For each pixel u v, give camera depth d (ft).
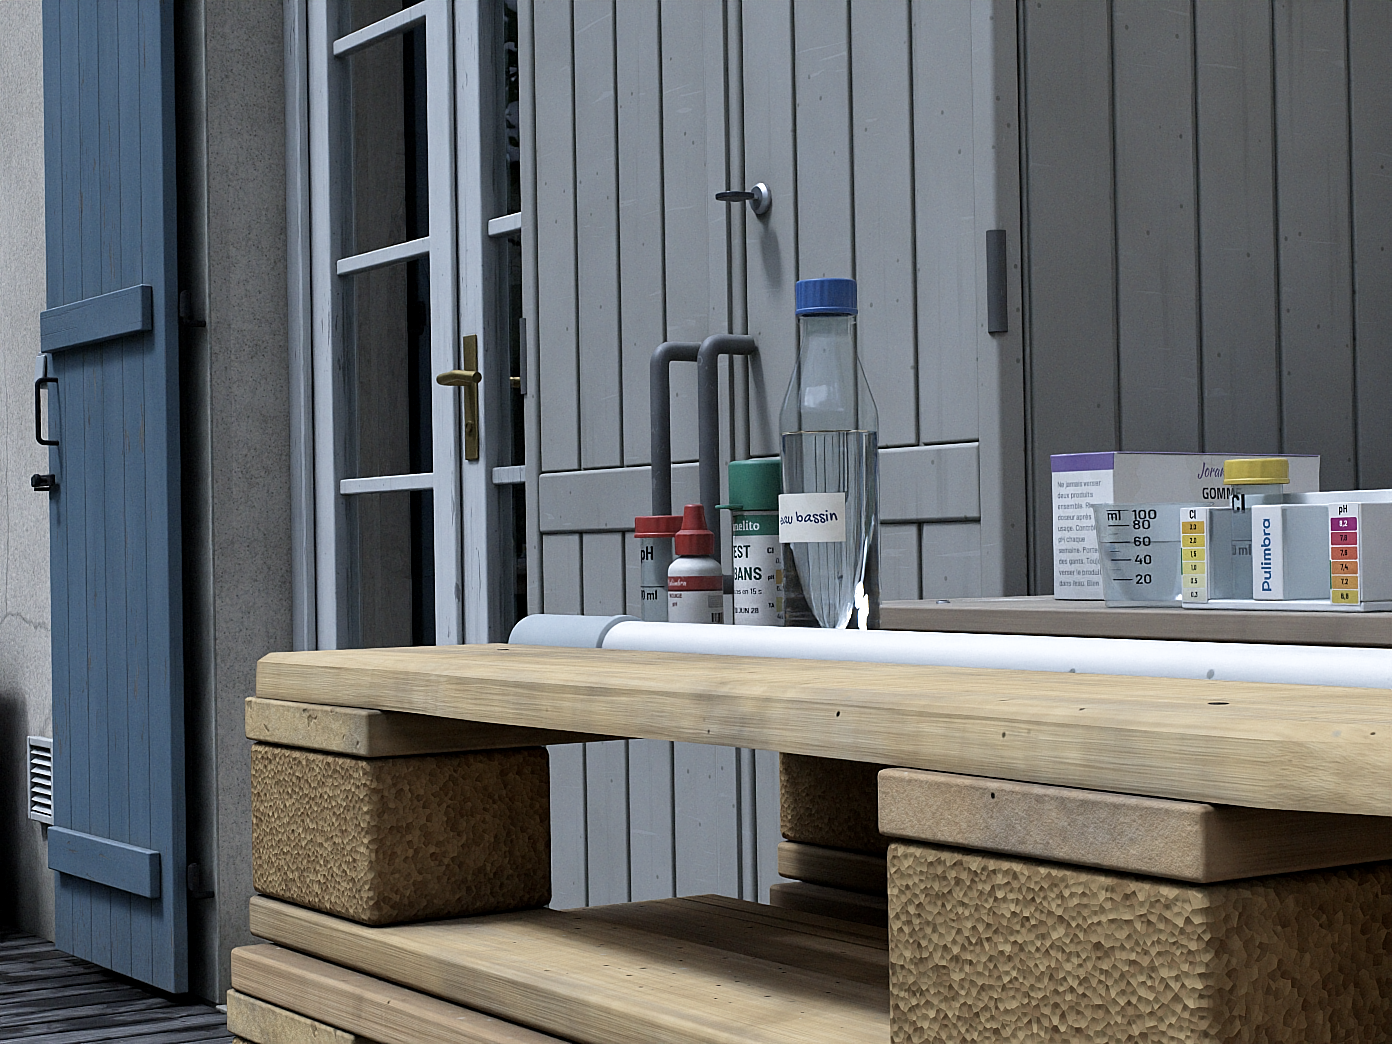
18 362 16.306
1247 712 2.200
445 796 3.613
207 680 13.364
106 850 13.893
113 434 13.947
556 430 7.039
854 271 5.817
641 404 6.635
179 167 13.718
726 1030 2.755
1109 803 2.190
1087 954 2.221
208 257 13.323
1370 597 3.488
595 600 6.856
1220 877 2.104
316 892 3.701
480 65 11.748
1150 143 5.595
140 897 13.651
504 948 3.350
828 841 4.383
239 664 13.374
